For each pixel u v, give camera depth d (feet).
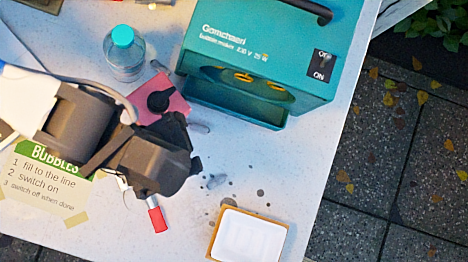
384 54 6.126
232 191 3.331
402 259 5.970
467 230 6.104
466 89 6.256
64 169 3.204
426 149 6.117
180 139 2.404
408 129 6.106
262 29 2.712
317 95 2.728
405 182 6.051
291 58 2.720
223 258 3.129
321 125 3.443
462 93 6.231
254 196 3.347
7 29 3.188
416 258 5.992
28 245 5.454
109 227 3.214
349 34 2.772
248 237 3.237
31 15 3.254
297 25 2.738
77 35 3.281
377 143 6.042
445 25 5.496
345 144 5.991
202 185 3.309
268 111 3.366
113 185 3.237
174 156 2.017
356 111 6.033
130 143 2.009
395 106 6.108
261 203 3.349
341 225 5.910
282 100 3.384
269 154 3.382
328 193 5.919
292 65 2.717
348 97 3.483
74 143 1.895
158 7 3.363
